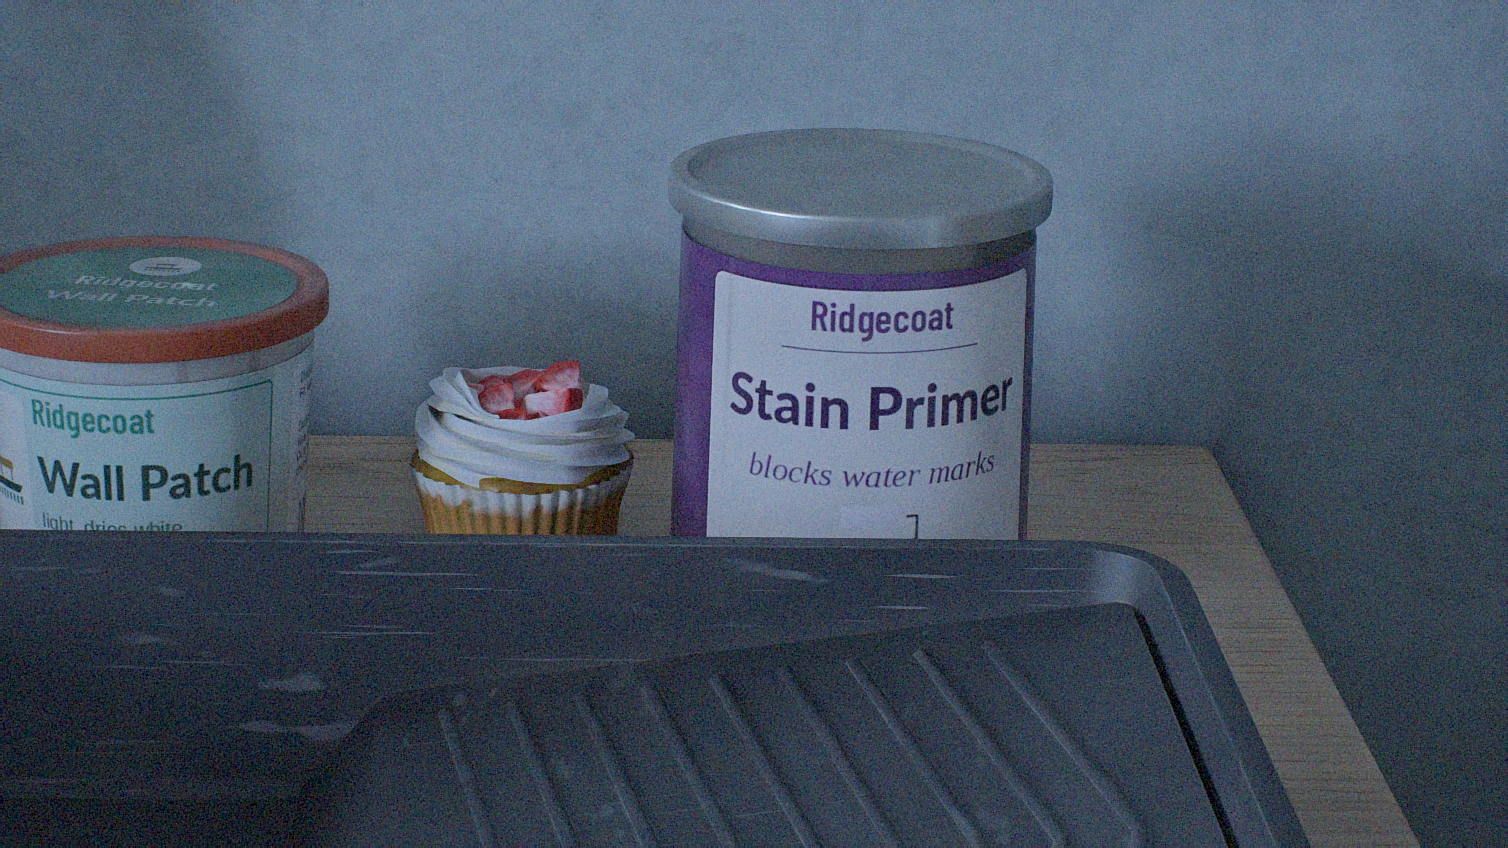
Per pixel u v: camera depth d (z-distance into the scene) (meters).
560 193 1.070
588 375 1.089
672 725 0.752
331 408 1.090
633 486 1.032
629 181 1.070
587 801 0.721
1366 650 1.129
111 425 0.894
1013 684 0.753
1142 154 1.073
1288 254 1.085
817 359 0.873
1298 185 1.078
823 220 0.858
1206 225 1.081
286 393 0.919
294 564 0.789
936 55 1.061
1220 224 1.081
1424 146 1.076
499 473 0.941
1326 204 1.081
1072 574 0.797
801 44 1.058
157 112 1.057
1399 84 1.069
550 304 1.082
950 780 0.709
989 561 0.796
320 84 1.057
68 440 0.898
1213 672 0.723
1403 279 1.089
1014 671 0.758
